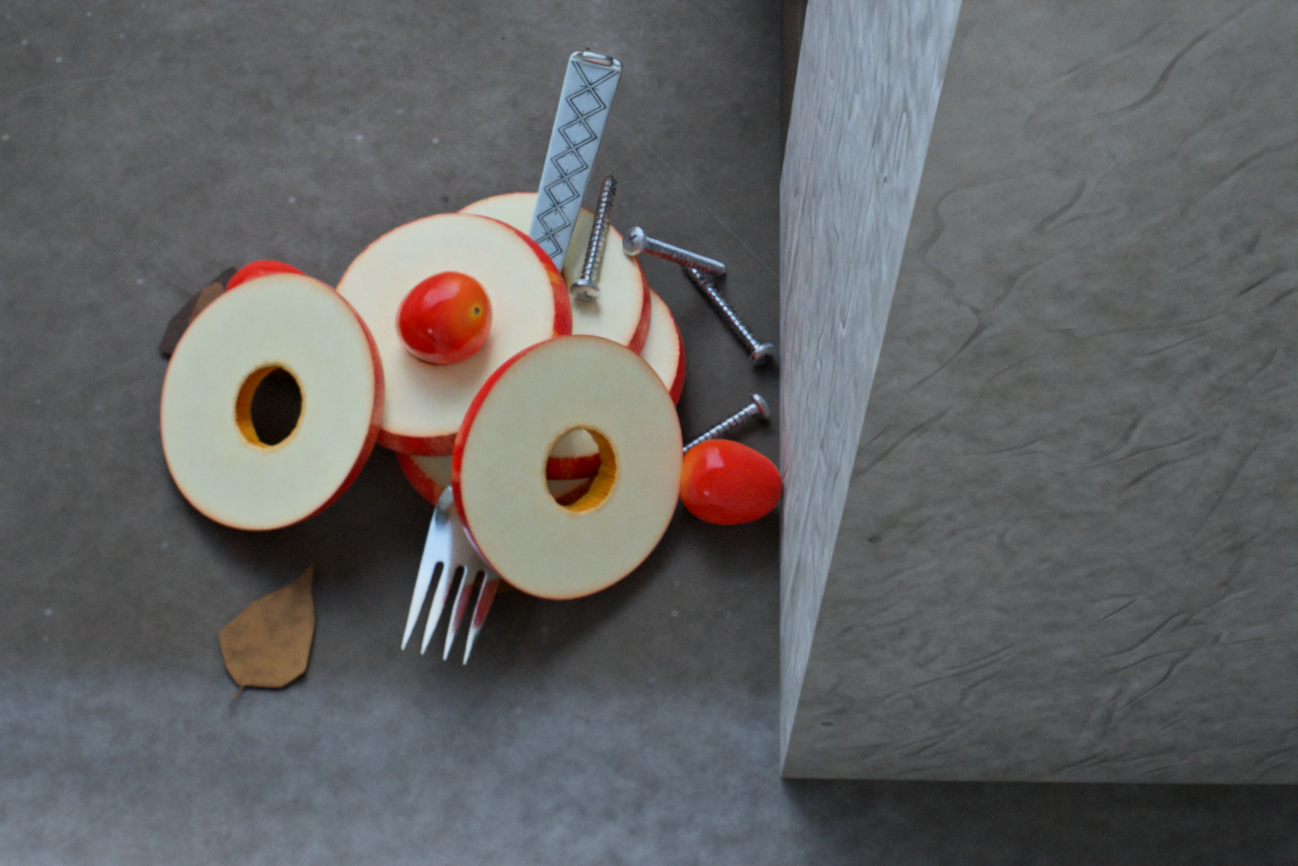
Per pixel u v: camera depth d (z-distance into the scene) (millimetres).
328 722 732
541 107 857
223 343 766
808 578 675
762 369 813
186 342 771
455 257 772
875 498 588
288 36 861
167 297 801
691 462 769
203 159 830
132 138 831
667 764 738
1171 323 524
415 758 730
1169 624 653
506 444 735
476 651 750
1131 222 492
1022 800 745
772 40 883
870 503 590
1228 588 636
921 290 511
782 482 776
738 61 877
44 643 734
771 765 741
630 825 727
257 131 839
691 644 759
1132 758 734
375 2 872
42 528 754
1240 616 651
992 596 636
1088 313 520
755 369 813
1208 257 503
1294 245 500
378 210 828
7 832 702
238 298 767
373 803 721
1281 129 466
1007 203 485
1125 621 651
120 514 759
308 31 863
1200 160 474
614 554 758
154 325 795
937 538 607
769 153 858
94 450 770
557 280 769
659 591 767
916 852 732
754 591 771
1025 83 452
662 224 838
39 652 732
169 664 736
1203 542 613
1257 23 439
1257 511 599
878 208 546
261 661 739
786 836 730
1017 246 498
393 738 732
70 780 713
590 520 753
